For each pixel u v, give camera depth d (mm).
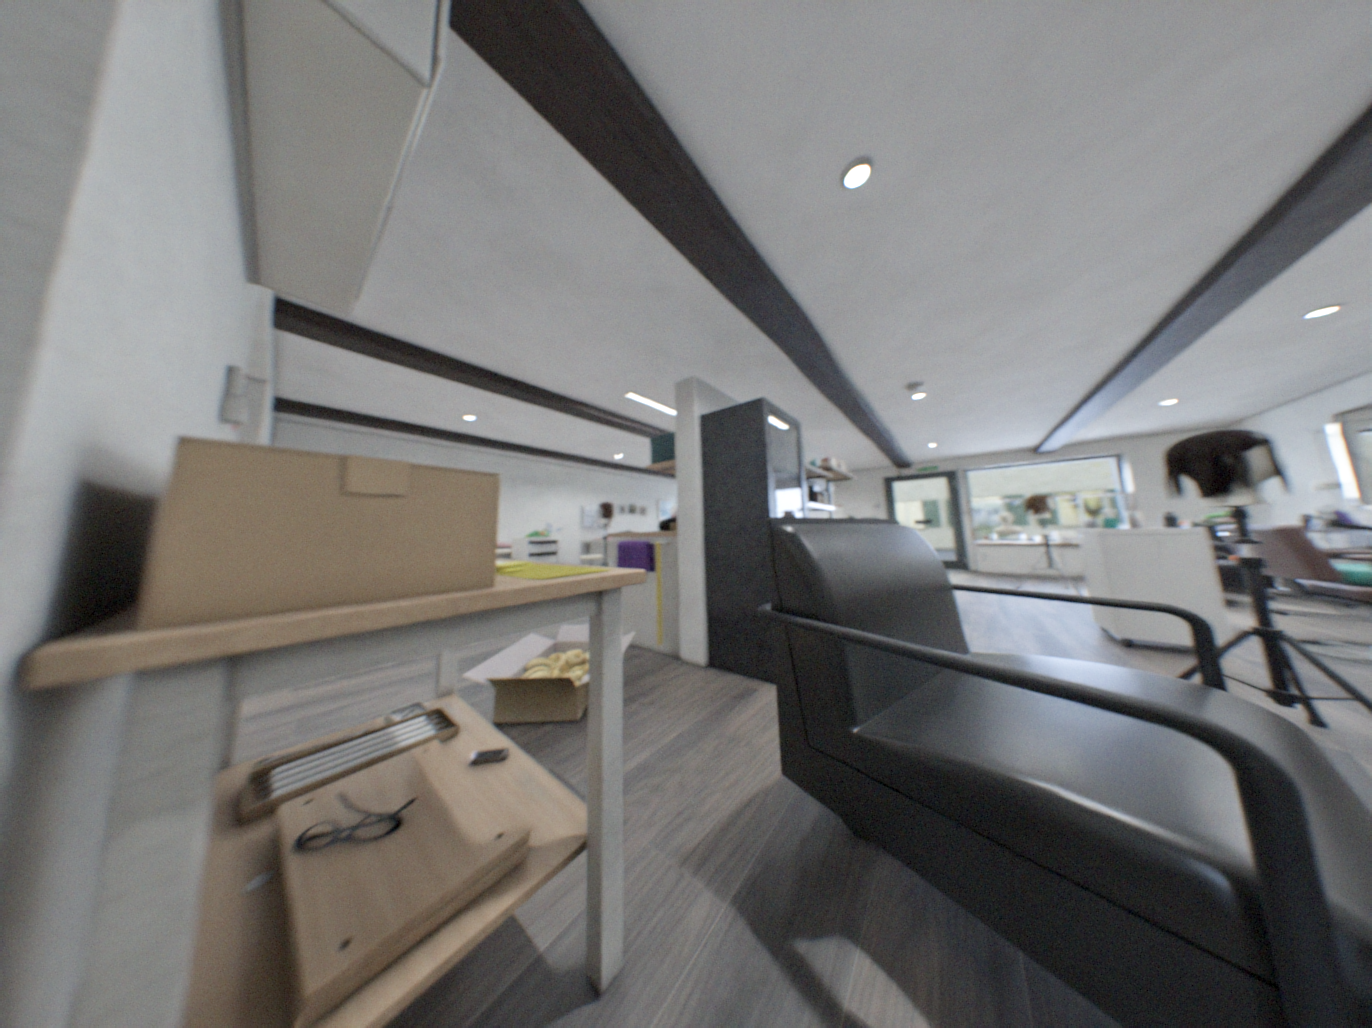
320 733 1119
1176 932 333
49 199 188
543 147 955
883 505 5869
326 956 354
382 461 343
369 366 2153
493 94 839
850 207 1149
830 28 739
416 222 1176
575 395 2657
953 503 5266
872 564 816
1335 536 2845
